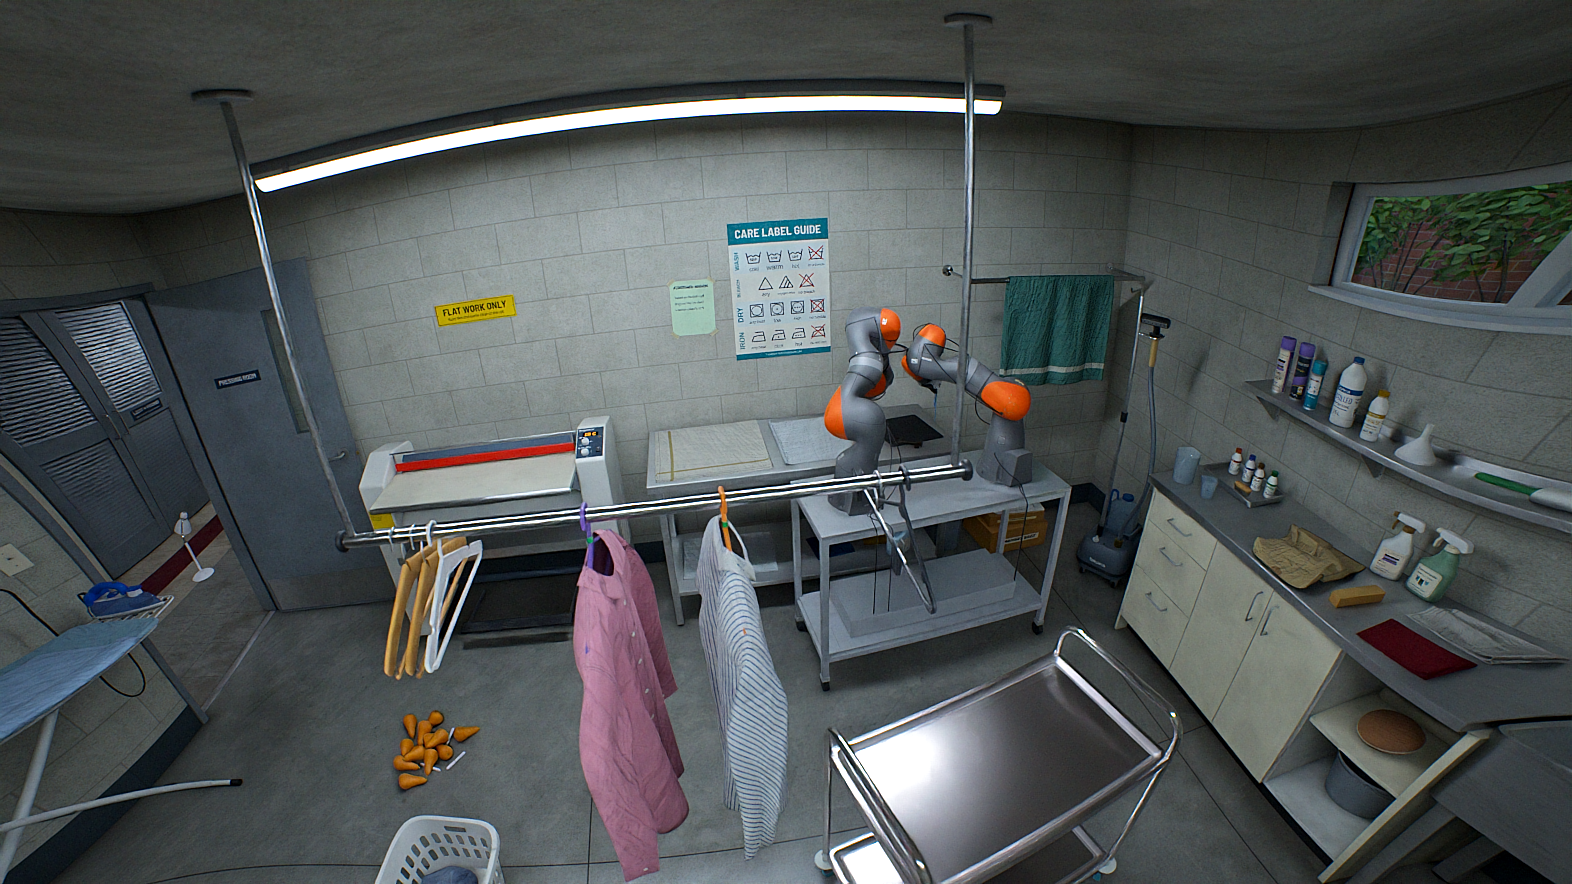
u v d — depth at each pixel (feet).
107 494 11.997
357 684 9.327
